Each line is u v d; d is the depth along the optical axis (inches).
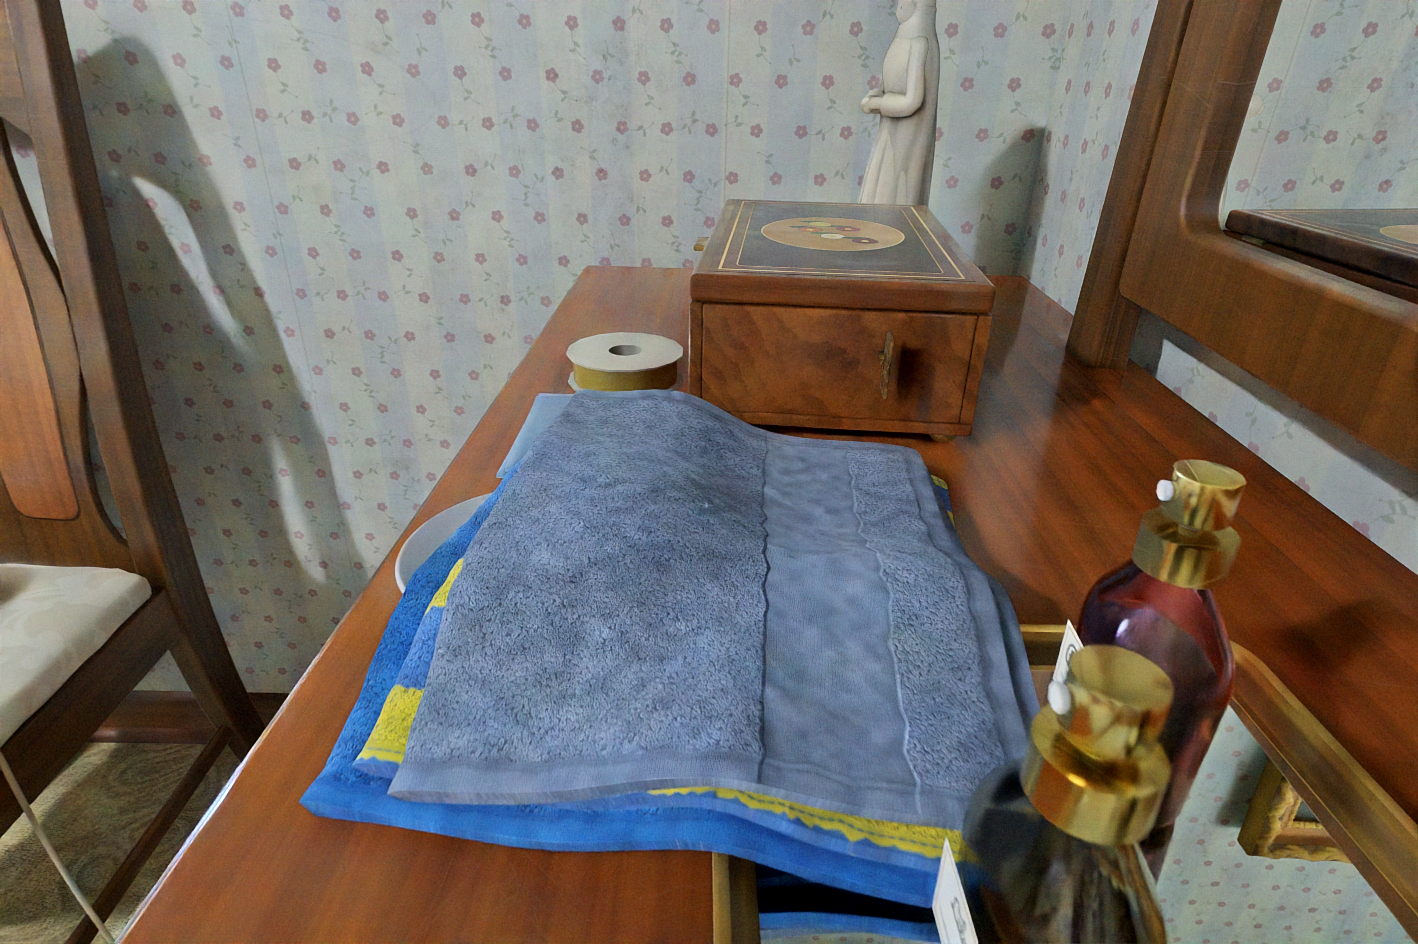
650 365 21.59
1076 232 32.25
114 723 52.25
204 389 42.40
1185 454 19.38
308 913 8.83
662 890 9.10
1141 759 5.76
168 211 38.44
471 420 42.79
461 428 43.01
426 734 9.76
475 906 8.91
